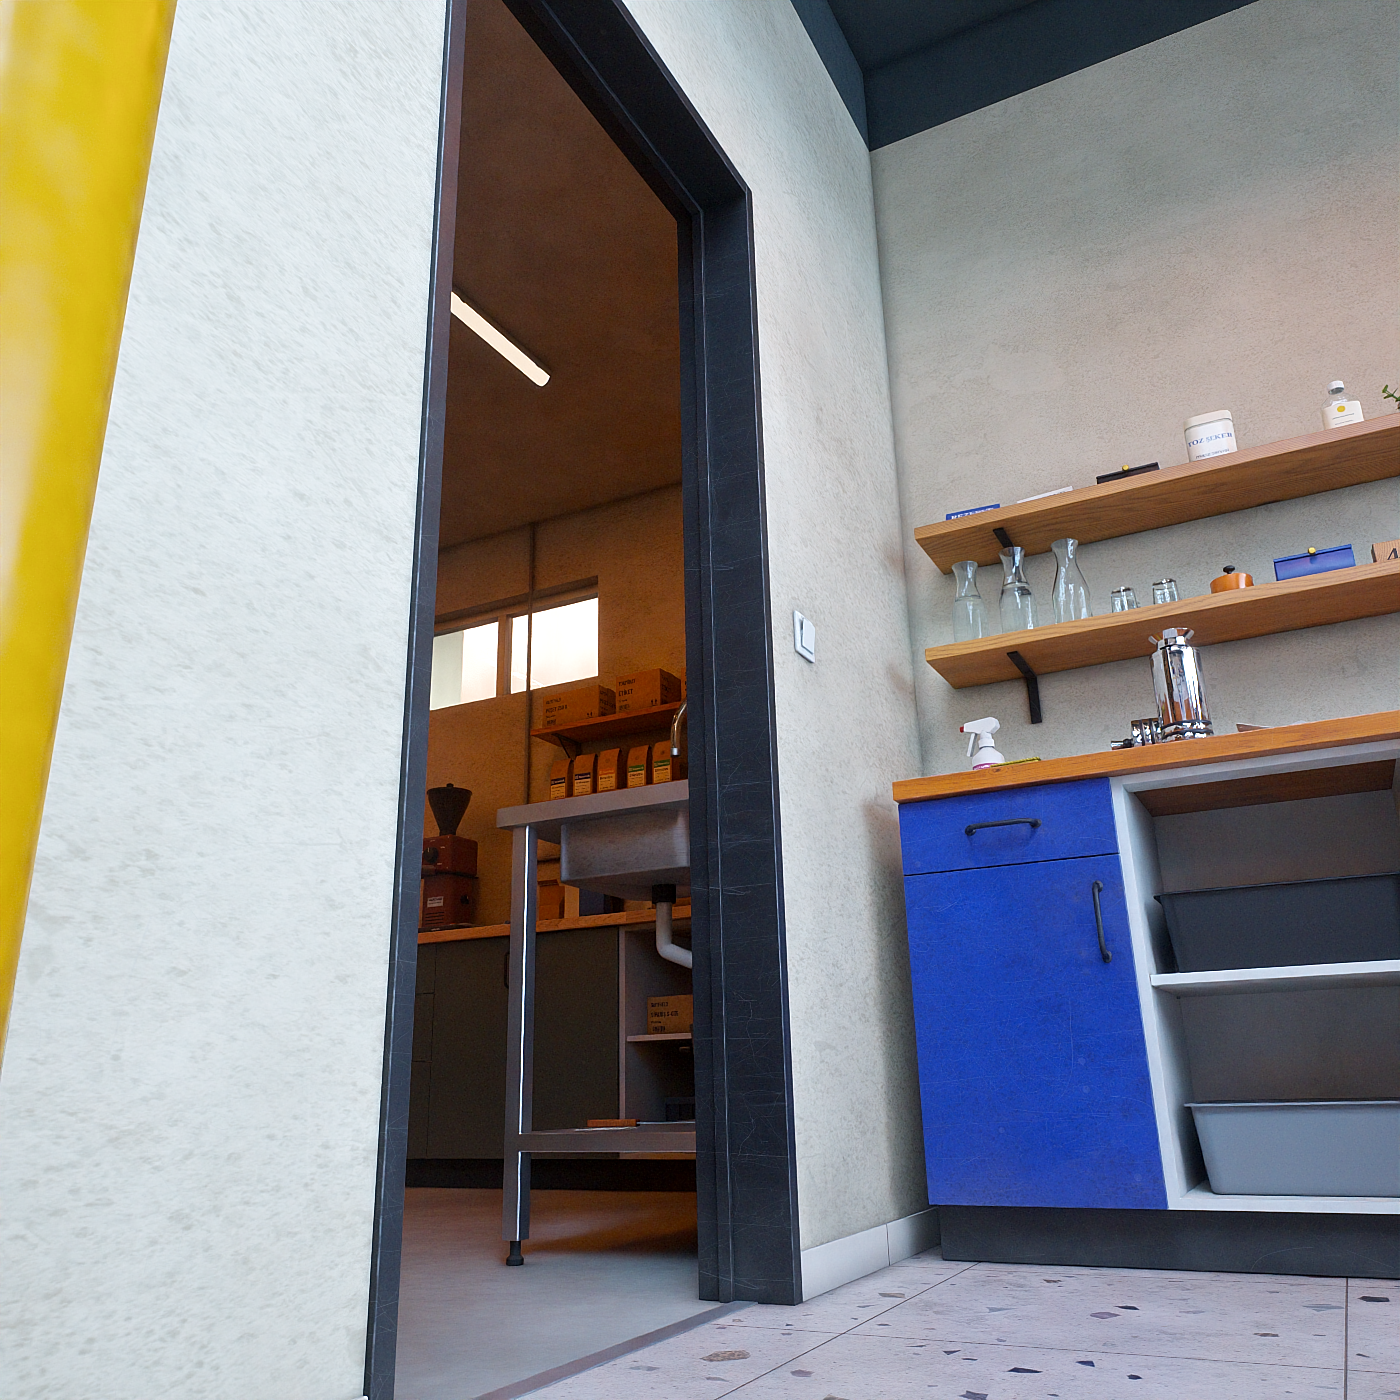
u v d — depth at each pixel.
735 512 2.220
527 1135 2.314
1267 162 2.903
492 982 4.260
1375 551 2.376
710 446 2.291
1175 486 2.584
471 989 4.295
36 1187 0.802
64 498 0.355
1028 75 3.304
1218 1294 1.777
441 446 1.342
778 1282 1.793
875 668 2.691
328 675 1.132
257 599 1.068
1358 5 2.903
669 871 2.398
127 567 0.950
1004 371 3.086
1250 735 2.098
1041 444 2.980
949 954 2.267
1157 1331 1.531
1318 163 2.842
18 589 0.334
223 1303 0.915
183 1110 0.912
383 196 1.337
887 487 3.045
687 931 4.287
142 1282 0.859
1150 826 2.525
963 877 2.295
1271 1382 1.264
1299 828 2.451
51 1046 0.828
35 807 0.337
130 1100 0.874
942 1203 2.150
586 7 1.998
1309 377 2.713
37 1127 0.810
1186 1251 2.003
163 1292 0.872
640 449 4.989
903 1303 1.771
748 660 2.118
